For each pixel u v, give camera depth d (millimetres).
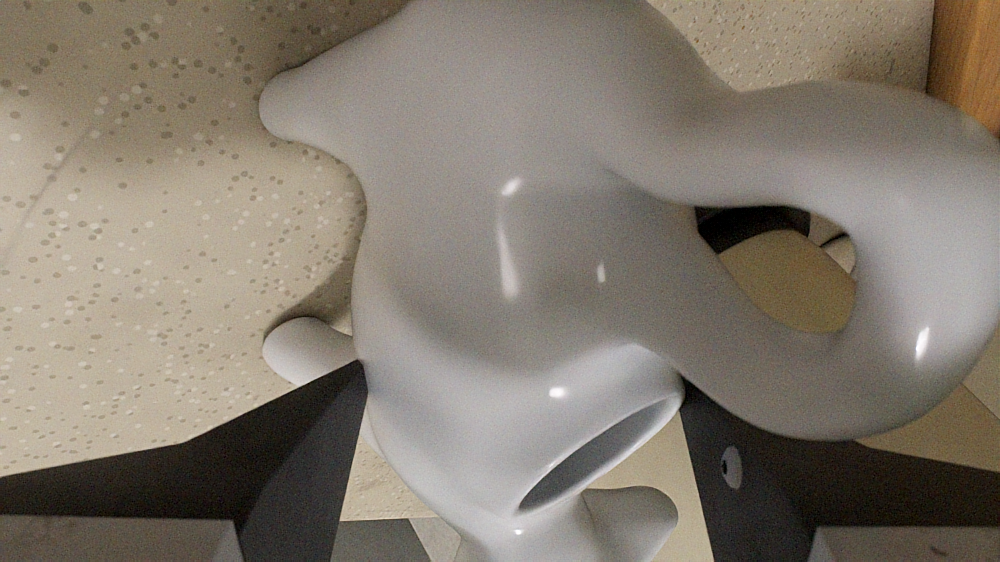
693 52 79
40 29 105
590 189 82
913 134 50
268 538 79
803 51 241
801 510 73
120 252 140
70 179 124
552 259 85
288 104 117
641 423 131
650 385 103
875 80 292
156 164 132
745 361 72
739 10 204
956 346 53
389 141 92
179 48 119
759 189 59
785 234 256
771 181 57
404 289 98
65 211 127
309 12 128
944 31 281
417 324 100
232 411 196
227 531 68
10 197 120
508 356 93
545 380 96
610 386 99
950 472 79
